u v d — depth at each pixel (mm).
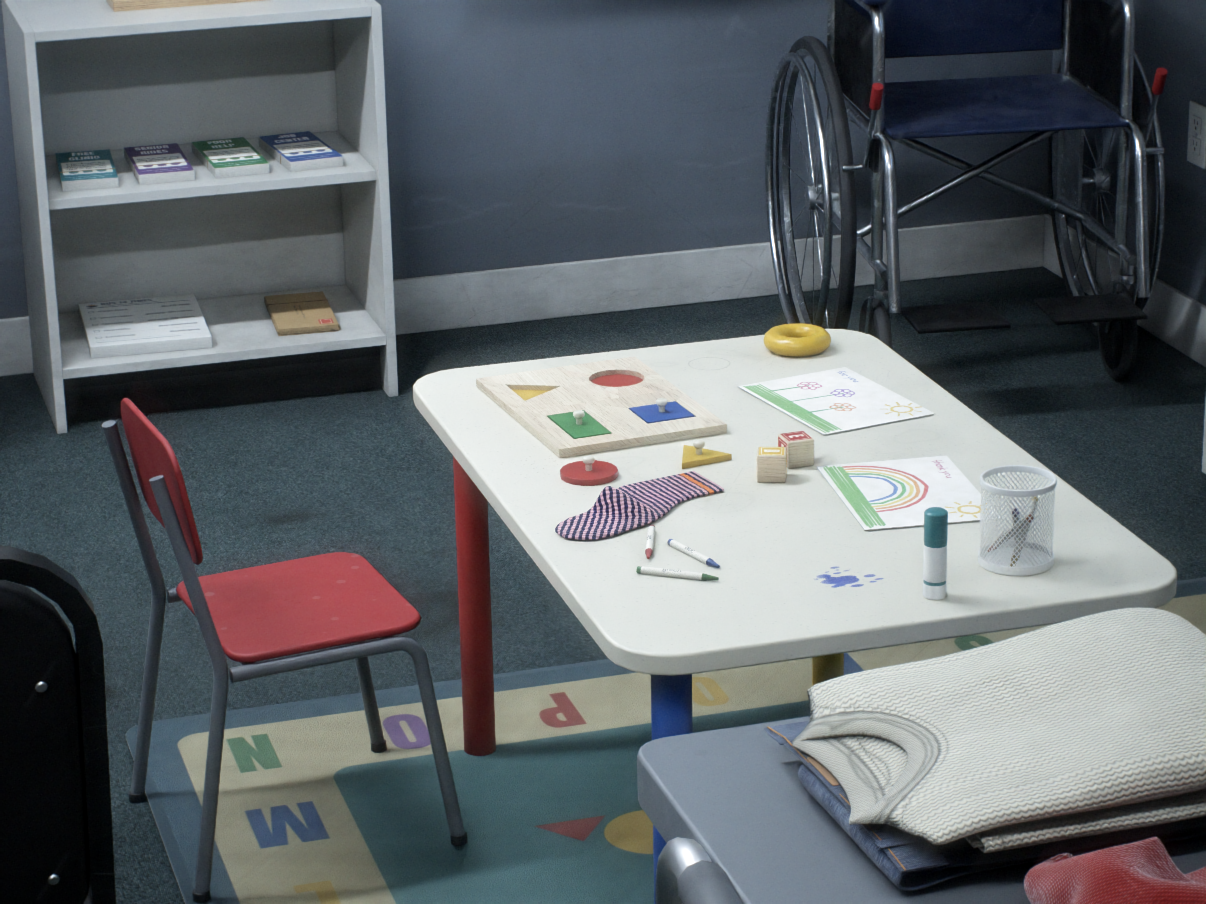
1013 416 5374
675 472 3591
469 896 3702
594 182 5933
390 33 5720
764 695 4247
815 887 2146
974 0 5646
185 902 3705
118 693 4311
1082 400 5450
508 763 4055
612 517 3436
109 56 5553
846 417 3760
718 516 3450
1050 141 5990
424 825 3886
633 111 5909
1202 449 5192
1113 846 2022
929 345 5775
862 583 3251
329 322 5542
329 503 5025
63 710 2367
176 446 5309
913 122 5360
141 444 3720
